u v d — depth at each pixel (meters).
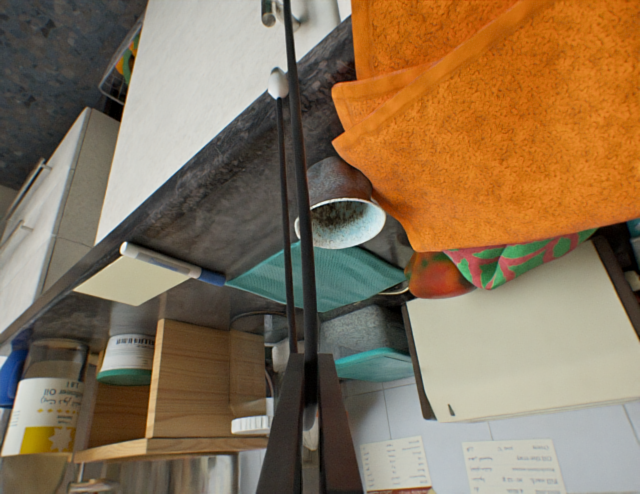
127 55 1.101
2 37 1.090
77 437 0.812
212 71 0.451
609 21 0.196
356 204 0.341
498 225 0.280
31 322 0.613
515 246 0.317
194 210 0.379
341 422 0.068
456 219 0.299
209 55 0.475
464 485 0.674
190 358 0.641
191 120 0.448
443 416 0.541
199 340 0.666
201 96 0.450
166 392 0.589
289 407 0.075
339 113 0.270
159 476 0.571
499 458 0.650
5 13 1.034
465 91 0.231
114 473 0.587
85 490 0.564
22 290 0.924
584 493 0.564
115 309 0.588
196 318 0.647
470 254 0.346
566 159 0.235
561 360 0.452
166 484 0.568
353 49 0.244
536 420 0.632
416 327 0.590
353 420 0.864
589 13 0.199
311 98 0.272
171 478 0.573
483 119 0.238
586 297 0.453
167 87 0.554
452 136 0.249
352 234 0.337
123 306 0.579
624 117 0.208
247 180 0.345
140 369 0.659
